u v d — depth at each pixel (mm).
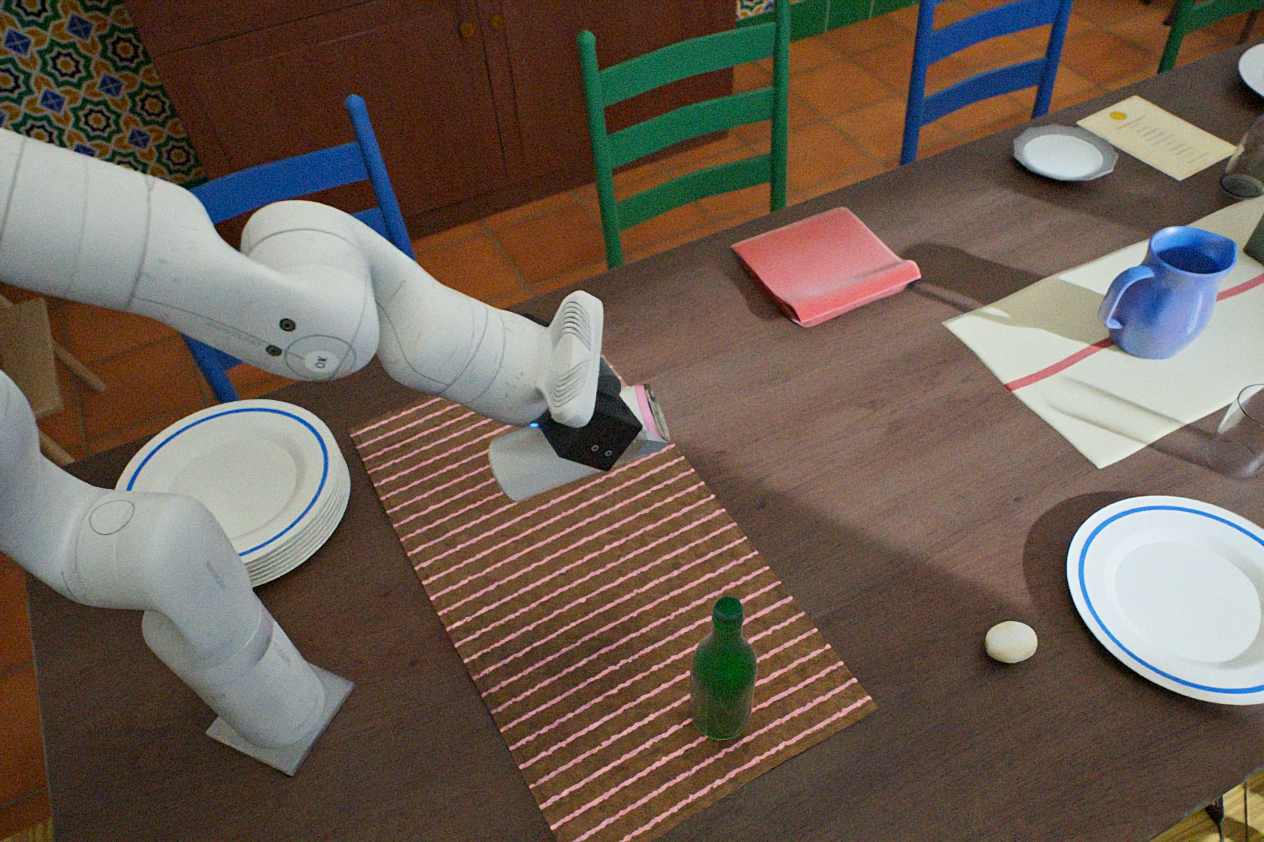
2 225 394
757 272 1275
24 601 1925
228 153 2188
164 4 1914
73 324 2467
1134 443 1088
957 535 1020
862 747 875
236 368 2334
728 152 2836
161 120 2475
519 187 2659
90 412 2260
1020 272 1287
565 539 1034
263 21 2022
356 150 1340
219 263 445
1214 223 1333
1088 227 1342
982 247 1324
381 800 863
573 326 585
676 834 833
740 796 851
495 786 867
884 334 1222
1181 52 3087
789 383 1174
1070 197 1387
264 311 463
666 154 2818
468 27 2213
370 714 917
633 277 1316
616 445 647
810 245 1305
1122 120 1506
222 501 1031
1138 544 994
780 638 946
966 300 1256
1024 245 1323
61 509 634
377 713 918
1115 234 1329
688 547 1020
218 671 758
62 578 644
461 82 2327
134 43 2317
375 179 1370
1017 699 898
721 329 1241
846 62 3140
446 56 2262
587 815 842
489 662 943
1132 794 837
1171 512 1006
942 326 1226
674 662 934
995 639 903
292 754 884
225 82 2072
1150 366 1165
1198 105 1526
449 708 918
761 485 1074
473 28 2247
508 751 888
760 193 2699
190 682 772
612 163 1544
